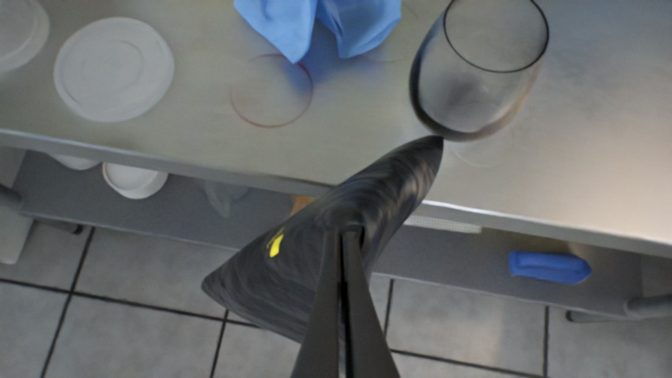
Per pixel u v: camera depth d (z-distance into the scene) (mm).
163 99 403
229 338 1145
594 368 1136
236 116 400
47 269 1189
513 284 941
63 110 399
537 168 389
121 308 1163
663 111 407
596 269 953
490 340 1152
